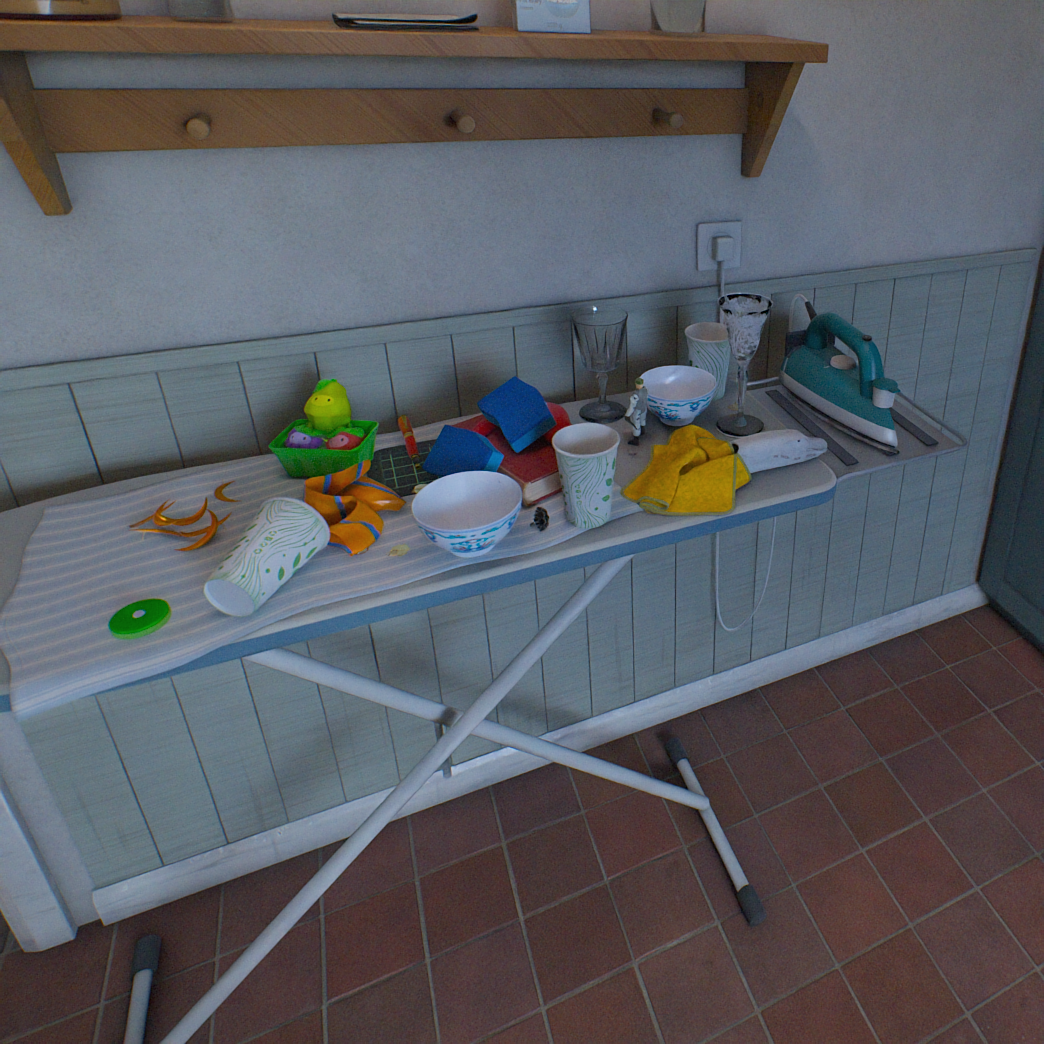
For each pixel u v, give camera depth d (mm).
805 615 1931
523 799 1642
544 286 1315
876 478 1855
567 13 1049
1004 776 1748
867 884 1520
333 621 845
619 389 1449
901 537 1981
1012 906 1496
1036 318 1851
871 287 1623
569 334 1362
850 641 2032
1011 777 1750
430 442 1151
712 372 1290
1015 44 1556
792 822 1626
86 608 828
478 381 1321
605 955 1386
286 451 1027
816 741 1806
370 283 1190
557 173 1252
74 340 1052
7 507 1087
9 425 1051
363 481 996
